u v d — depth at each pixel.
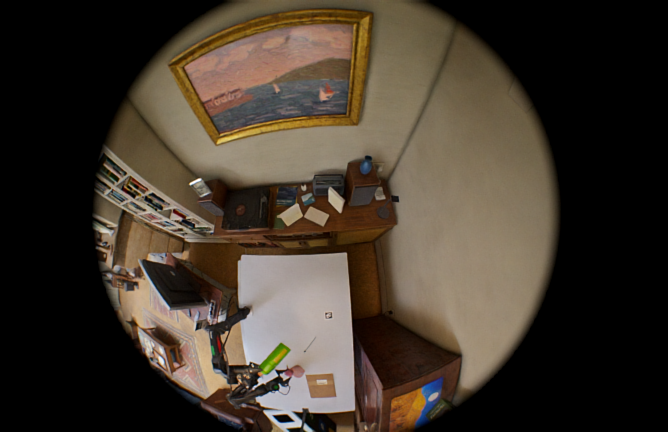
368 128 0.874
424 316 0.782
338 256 1.096
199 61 0.289
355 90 0.601
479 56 0.162
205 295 1.248
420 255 0.939
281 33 0.303
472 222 0.480
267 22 0.235
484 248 0.400
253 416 0.547
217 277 1.752
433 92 0.542
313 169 1.248
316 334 0.866
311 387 0.651
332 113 0.749
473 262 0.457
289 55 0.411
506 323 0.185
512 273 0.235
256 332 0.849
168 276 0.984
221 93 0.498
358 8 0.210
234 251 1.917
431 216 0.813
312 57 0.435
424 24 0.209
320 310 0.942
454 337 0.444
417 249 0.983
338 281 1.025
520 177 0.213
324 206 1.296
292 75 0.511
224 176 1.161
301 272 1.051
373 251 1.924
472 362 0.247
